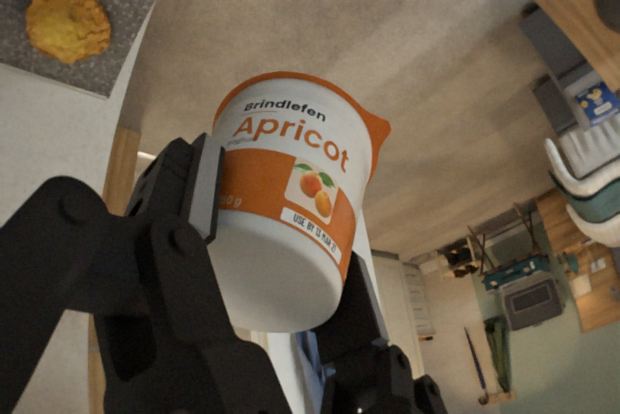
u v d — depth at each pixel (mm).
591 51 469
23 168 231
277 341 1722
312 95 120
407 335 3175
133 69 1298
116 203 1395
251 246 84
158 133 1658
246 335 2474
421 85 1602
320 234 89
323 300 95
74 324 215
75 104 287
